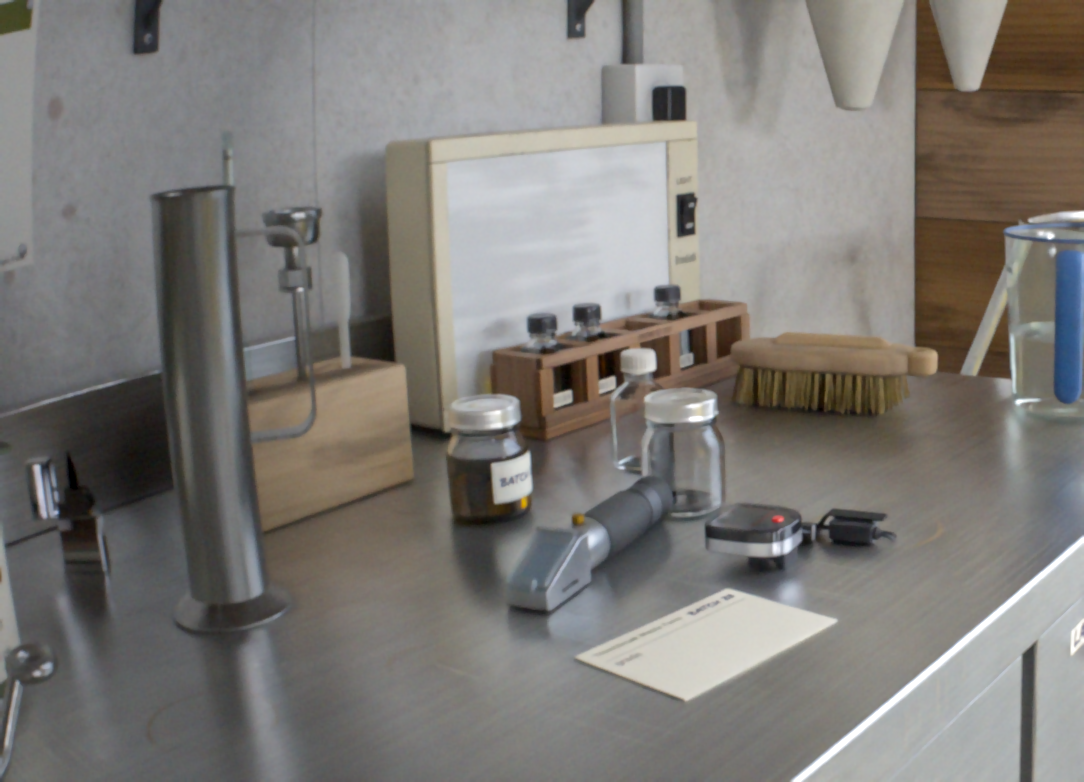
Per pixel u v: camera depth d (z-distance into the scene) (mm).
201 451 645
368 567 769
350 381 880
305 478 846
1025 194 2009
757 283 1707
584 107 1368
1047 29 1945
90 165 827
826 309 1872
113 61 833
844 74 1515
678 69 1432
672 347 1210
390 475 922
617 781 542
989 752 761
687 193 1338
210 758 520
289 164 1021
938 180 2064
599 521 829
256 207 994
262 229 665
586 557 755
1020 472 1002
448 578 759
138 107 865
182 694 577
